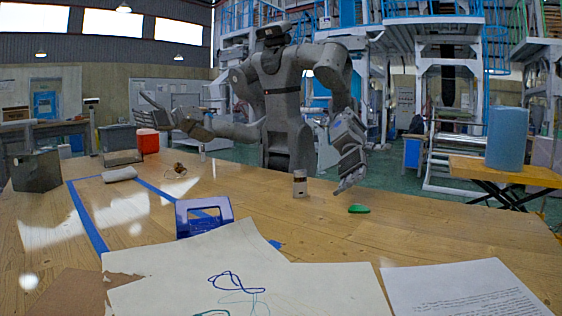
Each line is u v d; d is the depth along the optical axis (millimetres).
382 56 6038
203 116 988
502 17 5876
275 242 400
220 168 902
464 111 9683
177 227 385
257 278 298
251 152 5275
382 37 5025
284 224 468
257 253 365
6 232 300
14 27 5485
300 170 598
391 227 434
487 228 372
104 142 2551
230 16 6860
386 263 323
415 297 241
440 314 204
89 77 8570
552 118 2416
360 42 4300
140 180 726
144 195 597
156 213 494
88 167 865
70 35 7532
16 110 1984
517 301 181
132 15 9664
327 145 3745
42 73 4570
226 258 347
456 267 281
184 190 652
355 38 4344
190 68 12833
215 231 404
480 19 2840
